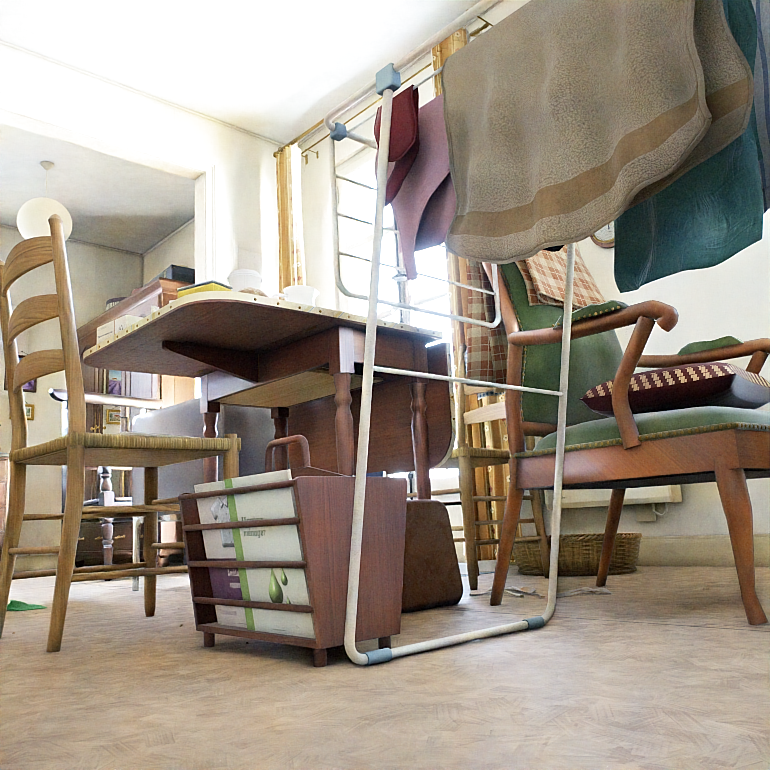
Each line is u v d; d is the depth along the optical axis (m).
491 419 2.804
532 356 1.852
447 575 1.885
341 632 1.164
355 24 3.822
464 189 1.071
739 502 1.355
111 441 1.596
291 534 1.194
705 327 2.761
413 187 1.255
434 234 1.259
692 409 1.523
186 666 1.217
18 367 1.746
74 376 1.570
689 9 0.826
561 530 3.154
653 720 0.762
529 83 1.001
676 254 0.938
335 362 1.853
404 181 1.277
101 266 6.504
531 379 1.850
